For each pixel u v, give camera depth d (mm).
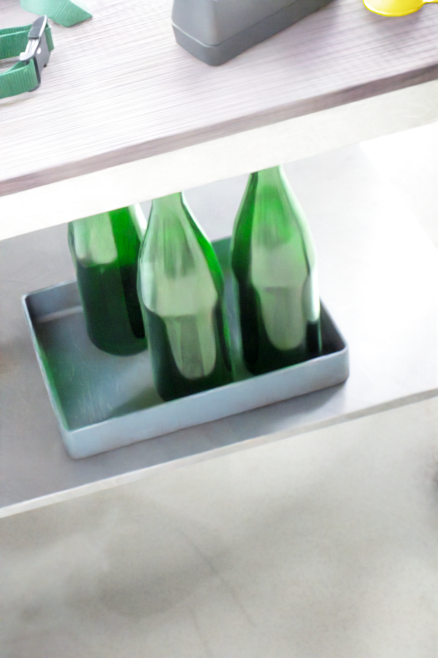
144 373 1359
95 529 1472
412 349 1322
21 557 1462
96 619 1383
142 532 1457
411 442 1482
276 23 1070
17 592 1427
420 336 1333
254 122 1007
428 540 1381
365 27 1061
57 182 1012
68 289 1432
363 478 1457
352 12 1081
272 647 1320
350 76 1013
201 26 1040
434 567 1355
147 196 1038
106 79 1073
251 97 1016
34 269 1524
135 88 1056
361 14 1076
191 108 1020
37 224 1035
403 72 1005
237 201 1549
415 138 1895
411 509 1414
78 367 1383
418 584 1343
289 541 1412
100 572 1427
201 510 1465
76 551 1454
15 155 1016
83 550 1453
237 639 1334
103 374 1369
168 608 1377
